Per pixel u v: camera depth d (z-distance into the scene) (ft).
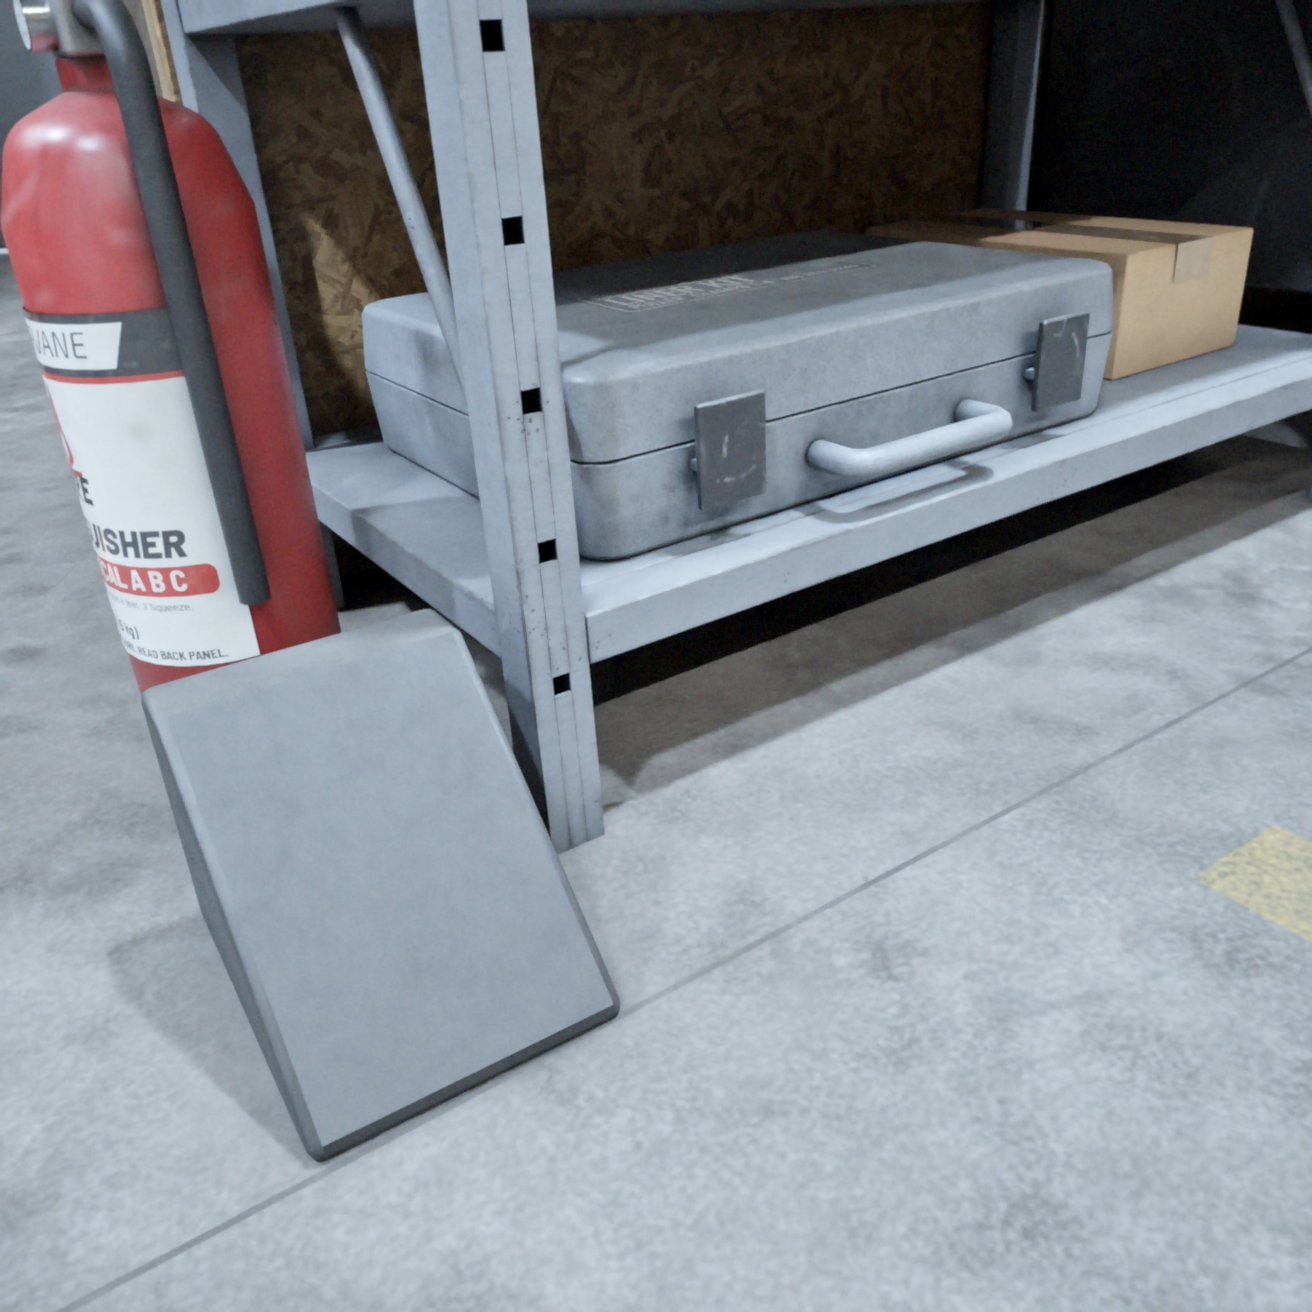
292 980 1.619
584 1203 1.492
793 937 1.916
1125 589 3.030
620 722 2.573
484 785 1.819
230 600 2.176
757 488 2.234
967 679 2.654
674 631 2.131
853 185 3.862
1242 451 3.946
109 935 2.024
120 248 1.879
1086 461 2.650
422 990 1.671
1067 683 2.610
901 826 2.170
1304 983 1.758
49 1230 1.503
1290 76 3.449
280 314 2.852
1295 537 3.267
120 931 2.032
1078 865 2.038
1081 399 2.801
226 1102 1.676
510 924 1.750
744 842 2.155
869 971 1.836
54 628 3.222
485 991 1.700
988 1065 1.654
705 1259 1.413
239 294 2.024
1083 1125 1.554
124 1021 1.834
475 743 1.841
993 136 4.061
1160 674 2.622
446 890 1.737
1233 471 3.776
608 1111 1.621
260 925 1.632
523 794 1.835
